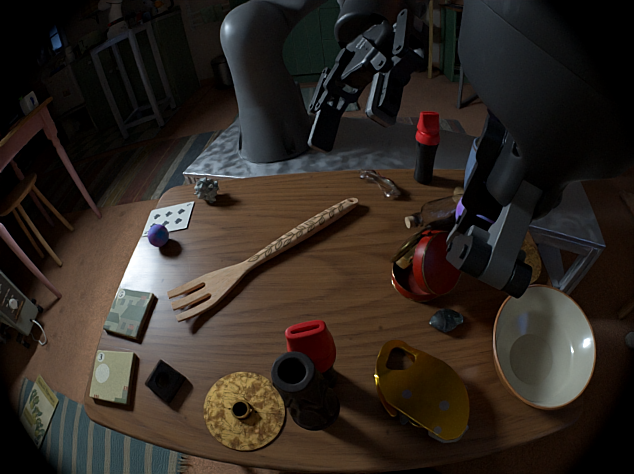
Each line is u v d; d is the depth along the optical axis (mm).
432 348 307
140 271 423
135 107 2151
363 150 821
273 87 689
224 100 2204
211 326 354
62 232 1395
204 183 487
